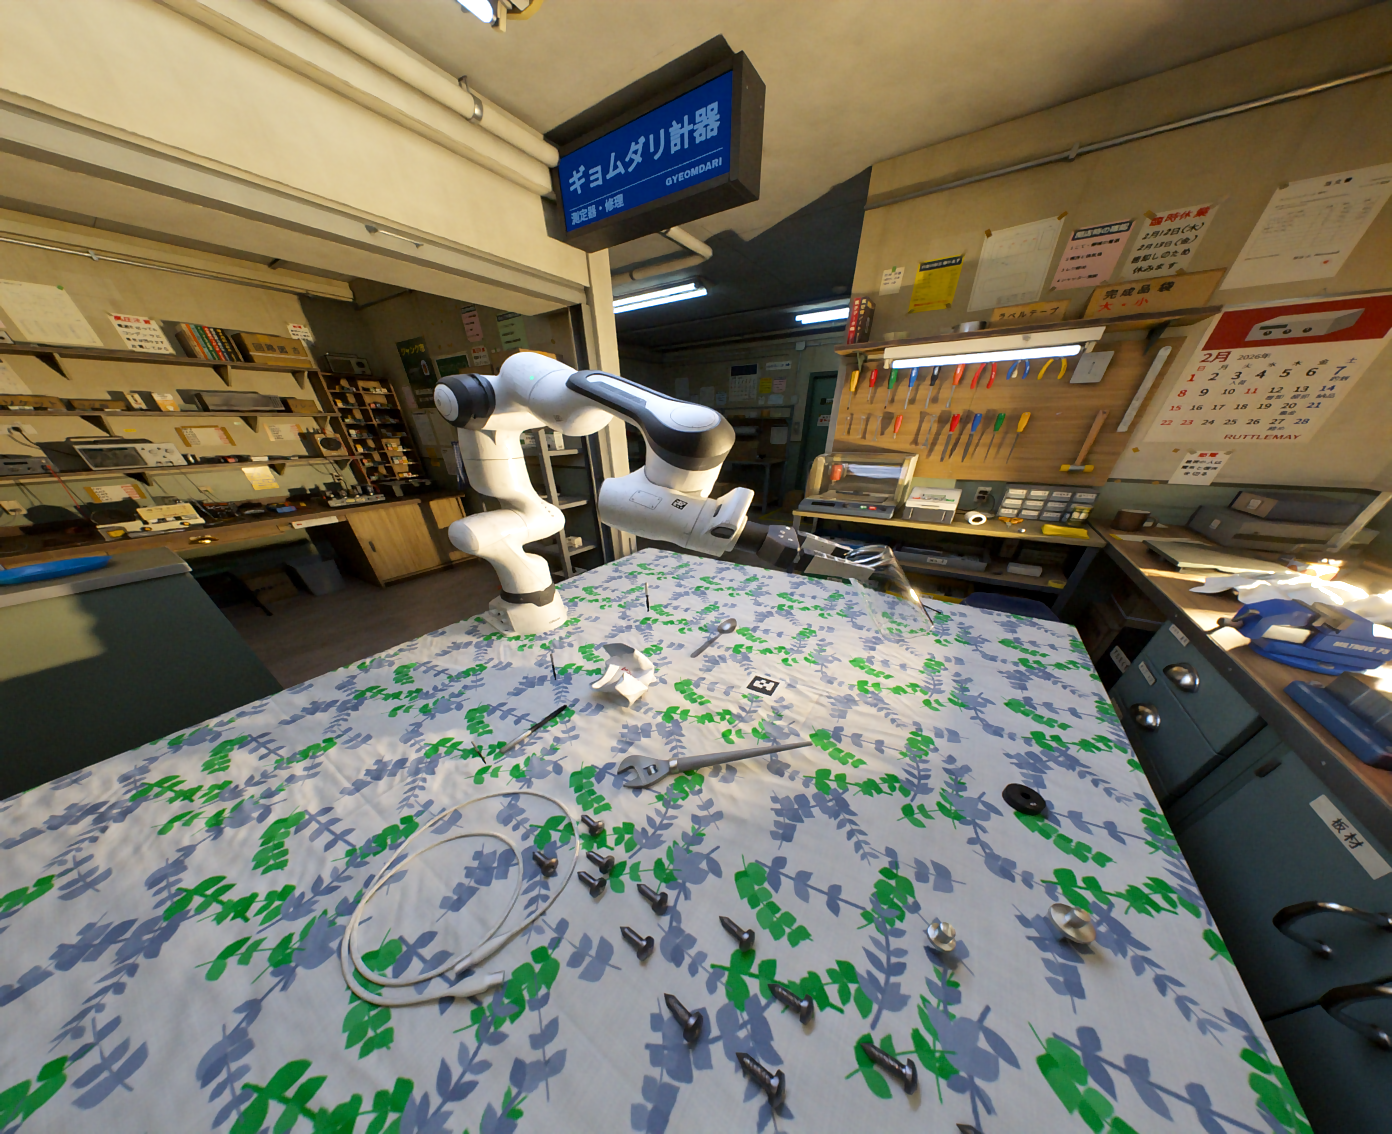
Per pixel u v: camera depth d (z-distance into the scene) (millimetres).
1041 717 659
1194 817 672
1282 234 1110
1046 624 955
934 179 1406
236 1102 294
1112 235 1261
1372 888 416
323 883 434
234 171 885
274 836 485
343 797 535
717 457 445
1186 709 751
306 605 2513
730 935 385
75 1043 323
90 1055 317
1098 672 1463
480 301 1622
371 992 350
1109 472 1498
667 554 1507
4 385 1779
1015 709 678
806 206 1751
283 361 2301
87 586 962
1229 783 633
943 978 353
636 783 541
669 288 2729
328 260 1204
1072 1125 279
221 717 687
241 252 2121
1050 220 1312
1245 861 551
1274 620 637
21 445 1853
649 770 557
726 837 476
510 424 672
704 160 1107
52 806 528
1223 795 635
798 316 3461
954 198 1402
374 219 1091
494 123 1140
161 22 756
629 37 973
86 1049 320
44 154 724
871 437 1868
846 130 1296
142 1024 333
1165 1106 286
